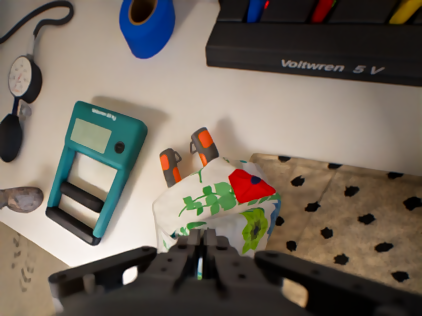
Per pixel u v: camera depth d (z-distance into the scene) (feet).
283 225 0.784
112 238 1.163
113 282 0.320
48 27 1.197
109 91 1.065
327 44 0.609
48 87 1.249
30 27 1.259
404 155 0.633
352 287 0.197
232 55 0.741
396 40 0.549
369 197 0.670
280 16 0.650
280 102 0.755
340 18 0.591
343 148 0.693
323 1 0.568
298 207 0.757
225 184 0.786
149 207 1.038
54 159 1.294
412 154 0.626
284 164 0.761
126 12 0.860
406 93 0.617
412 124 0.619
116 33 1.012
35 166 1.379
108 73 1.056
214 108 0.855
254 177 0.756
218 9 0.809
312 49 0.625
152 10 0.893
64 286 0.283
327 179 0.712
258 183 0.748
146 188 1.034
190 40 0.866
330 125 0.701
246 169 0.803
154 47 0.898
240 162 0.799
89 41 1.085
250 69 0.771
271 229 0.677
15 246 5.950
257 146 0.802
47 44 1.214
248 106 0.800
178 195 0.879
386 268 0.670
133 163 1.008
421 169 0.621
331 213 0.717
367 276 0.693
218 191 0.803
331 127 0.700
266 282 0.193
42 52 1.239
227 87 0.825
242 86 0.802
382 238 0.668
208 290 0.226
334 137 0.700
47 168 1.331
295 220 0.766
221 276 0.212
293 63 0.679
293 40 0.642
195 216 0.864
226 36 0.721
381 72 0.600
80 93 1.148
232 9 0.704
